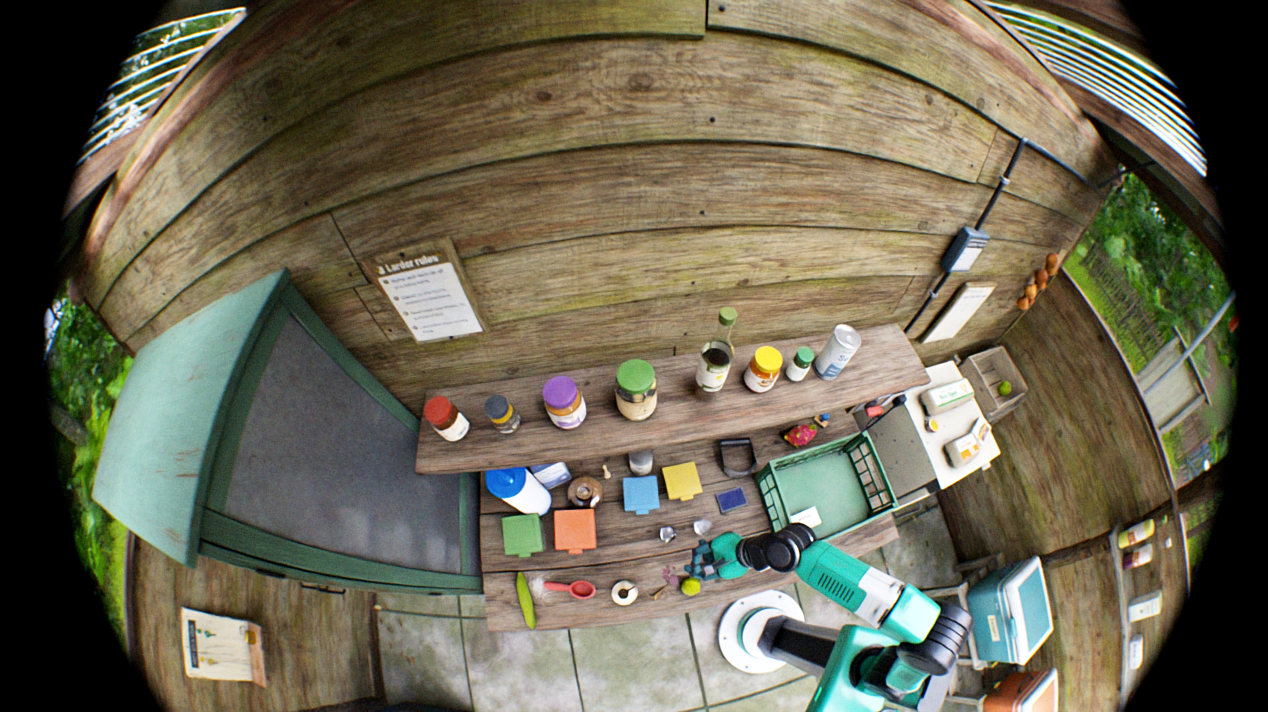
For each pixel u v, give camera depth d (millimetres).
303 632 832
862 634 606
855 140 462
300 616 867
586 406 779
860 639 599
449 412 657
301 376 465
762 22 307
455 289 560
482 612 1517
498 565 983
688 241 618
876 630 610
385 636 1328
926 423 1035
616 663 1394
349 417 598
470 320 628
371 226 449
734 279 708
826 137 458
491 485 856
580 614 904
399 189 420
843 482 1124
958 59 304
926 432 1015
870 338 890
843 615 1466
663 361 848
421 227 480
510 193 477
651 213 551
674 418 761
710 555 666
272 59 176
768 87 392
